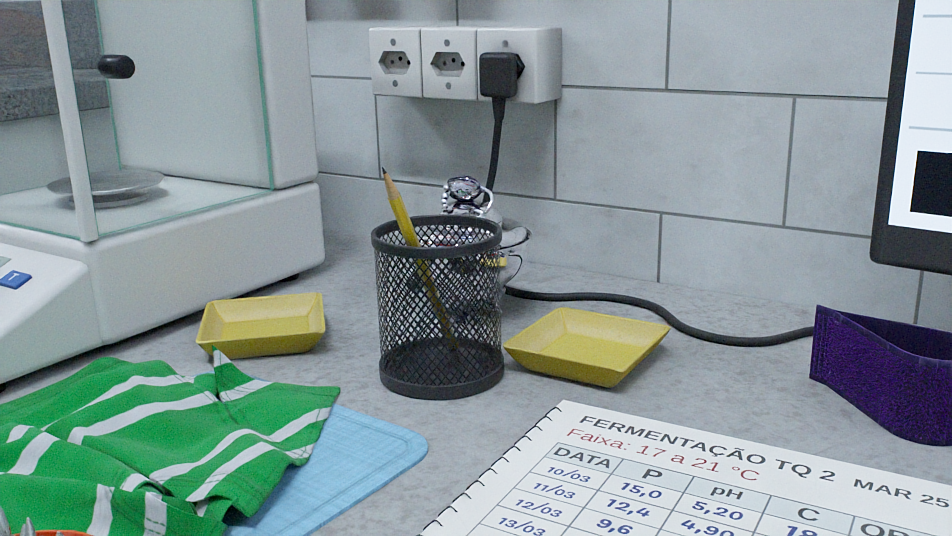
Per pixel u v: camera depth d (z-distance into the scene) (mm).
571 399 540
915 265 490
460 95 758
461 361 592
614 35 717
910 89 468
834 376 540
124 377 508
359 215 921
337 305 713
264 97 703
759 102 668
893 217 490
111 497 396
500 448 485
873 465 459
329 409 525
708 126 695
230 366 551
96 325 608
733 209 702
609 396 543
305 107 740
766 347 611
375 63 799
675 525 392
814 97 646
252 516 422
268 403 521
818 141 653
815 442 483
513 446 459
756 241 698
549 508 407
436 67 771
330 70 890
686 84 695
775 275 697
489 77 714
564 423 486
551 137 773
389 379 554
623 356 589
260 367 597
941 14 450
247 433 468
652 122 719
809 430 496
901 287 649
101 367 589
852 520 392
